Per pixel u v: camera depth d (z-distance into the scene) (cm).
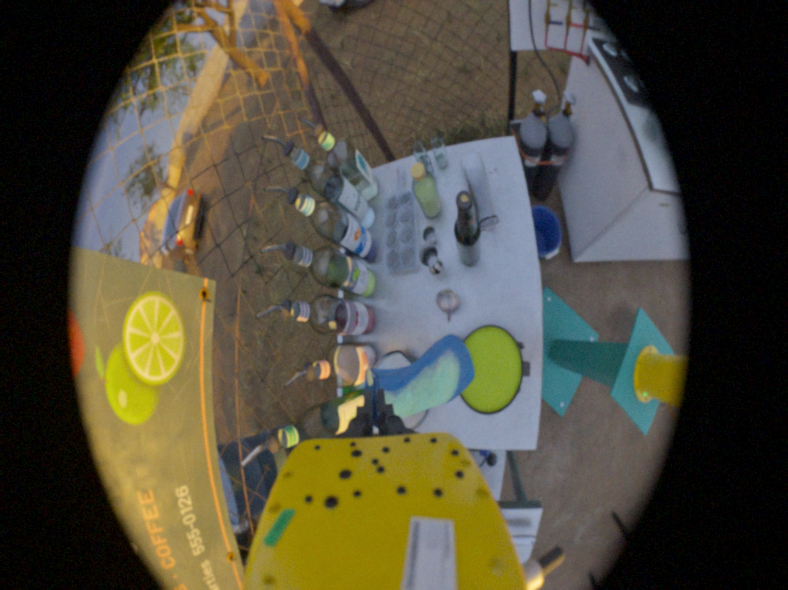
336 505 6.0
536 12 29.4
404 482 7.1
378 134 117.0
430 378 25.7
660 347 21.7
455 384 33.3
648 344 24.6
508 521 37.8
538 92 53.4
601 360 45.6
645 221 34.1
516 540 32.7
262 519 5.3
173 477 19.6
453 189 52.8
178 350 25.4
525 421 39.2
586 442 79.8
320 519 5.4
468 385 40.3
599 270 86.8
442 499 6.1
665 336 51.5
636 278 70.0
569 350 74.8
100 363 11.3
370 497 6.4
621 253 63.0
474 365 41.3
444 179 54.2
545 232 103.8
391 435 11.9
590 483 71.9
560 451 88.6
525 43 41.4
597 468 71.4
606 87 28.9
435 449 9.1
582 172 63.4
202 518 22.5
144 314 19.8
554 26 30.1
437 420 49.3
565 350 79.3
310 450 9.4
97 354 10.9
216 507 26.0
